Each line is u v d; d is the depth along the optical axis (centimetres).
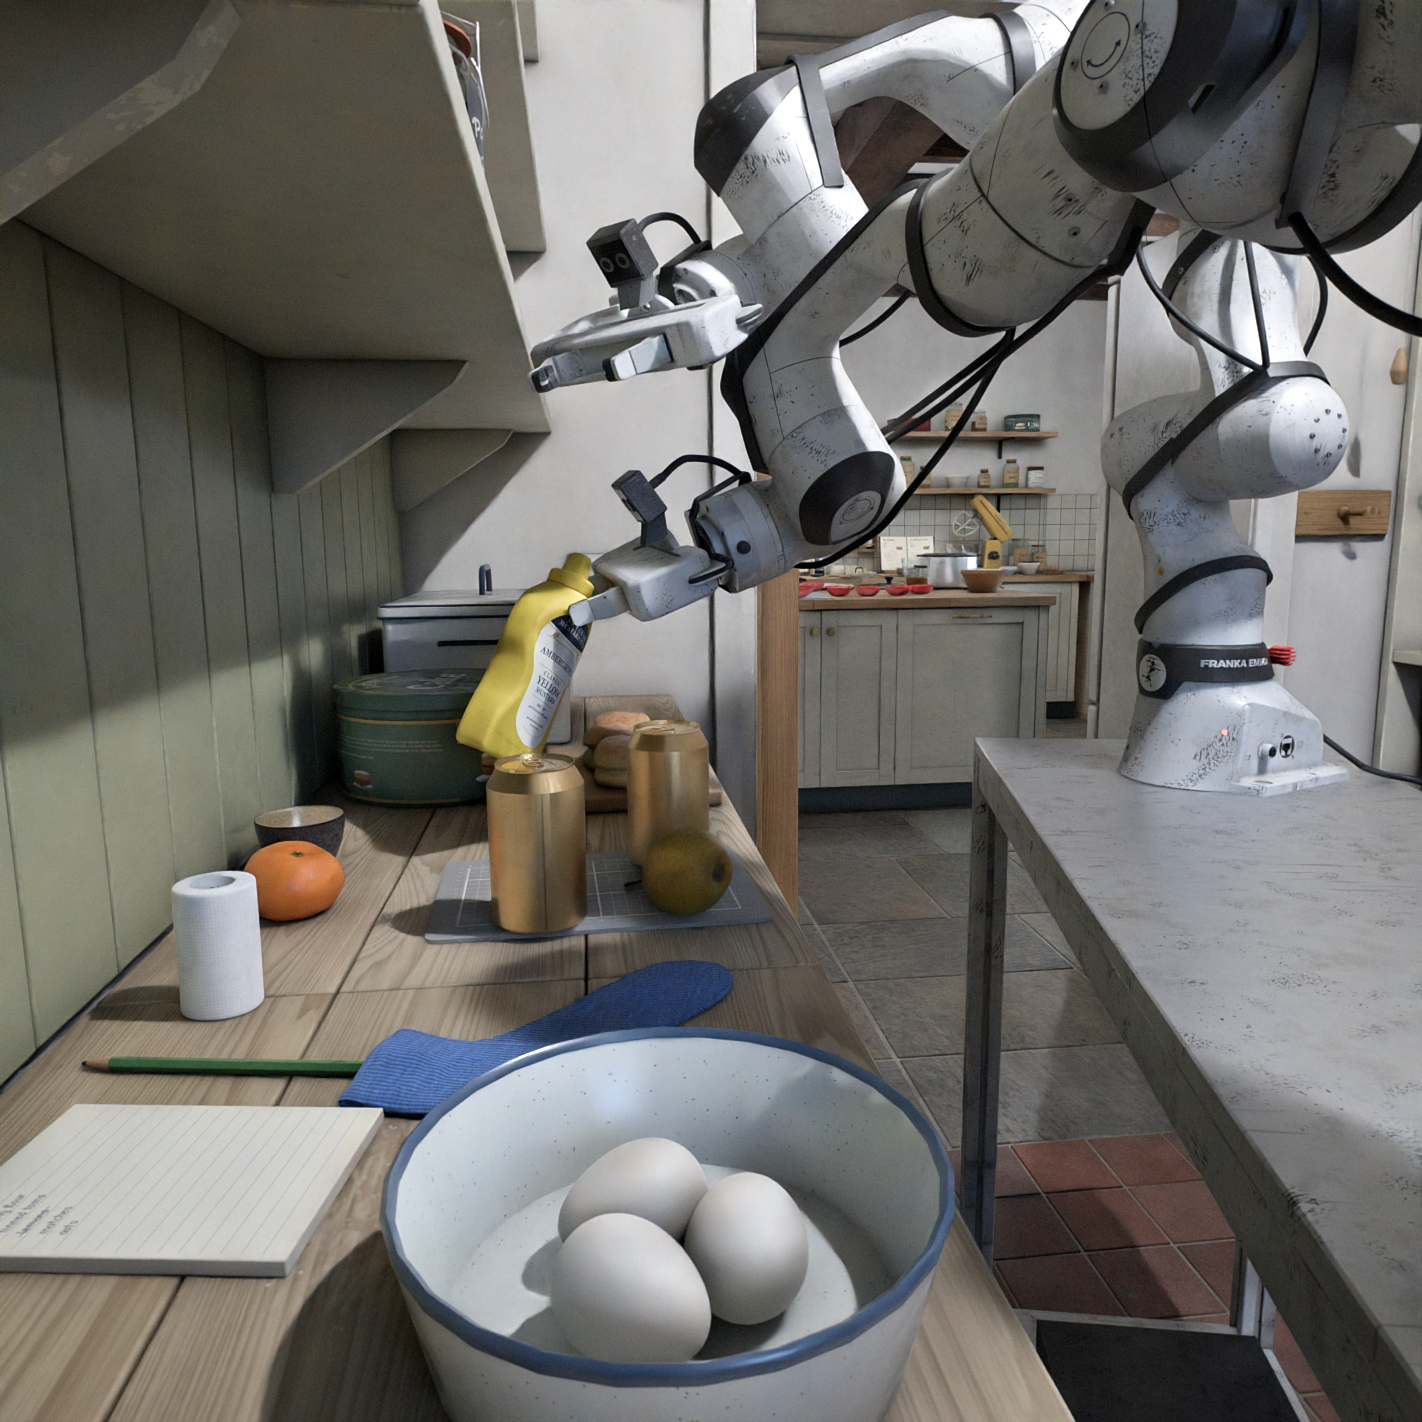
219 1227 40.5
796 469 83.7
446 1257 37.2
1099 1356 118.1
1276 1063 49.7
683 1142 44.4
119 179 49.5
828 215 85.4
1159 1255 171.4
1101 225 62.5
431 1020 59.2
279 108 41.5
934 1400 33.0
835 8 171.6
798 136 84.7
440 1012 60.2
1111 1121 210.4
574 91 164.5
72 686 60.5
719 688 179.9
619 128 166.1
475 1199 39.5
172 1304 37.5
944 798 452.0
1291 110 48.2
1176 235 236.0
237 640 89.3
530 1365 27.1
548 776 69.1
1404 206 54.9
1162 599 103.1
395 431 163.5
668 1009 59.6
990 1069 132.1
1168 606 102.8
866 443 82.8
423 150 46.1
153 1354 35.1
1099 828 89.3
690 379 173.5
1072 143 51.8
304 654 110.4
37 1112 50.1
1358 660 195.8
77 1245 39.5
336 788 114.5
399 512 169.9
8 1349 35.4
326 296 73.7
